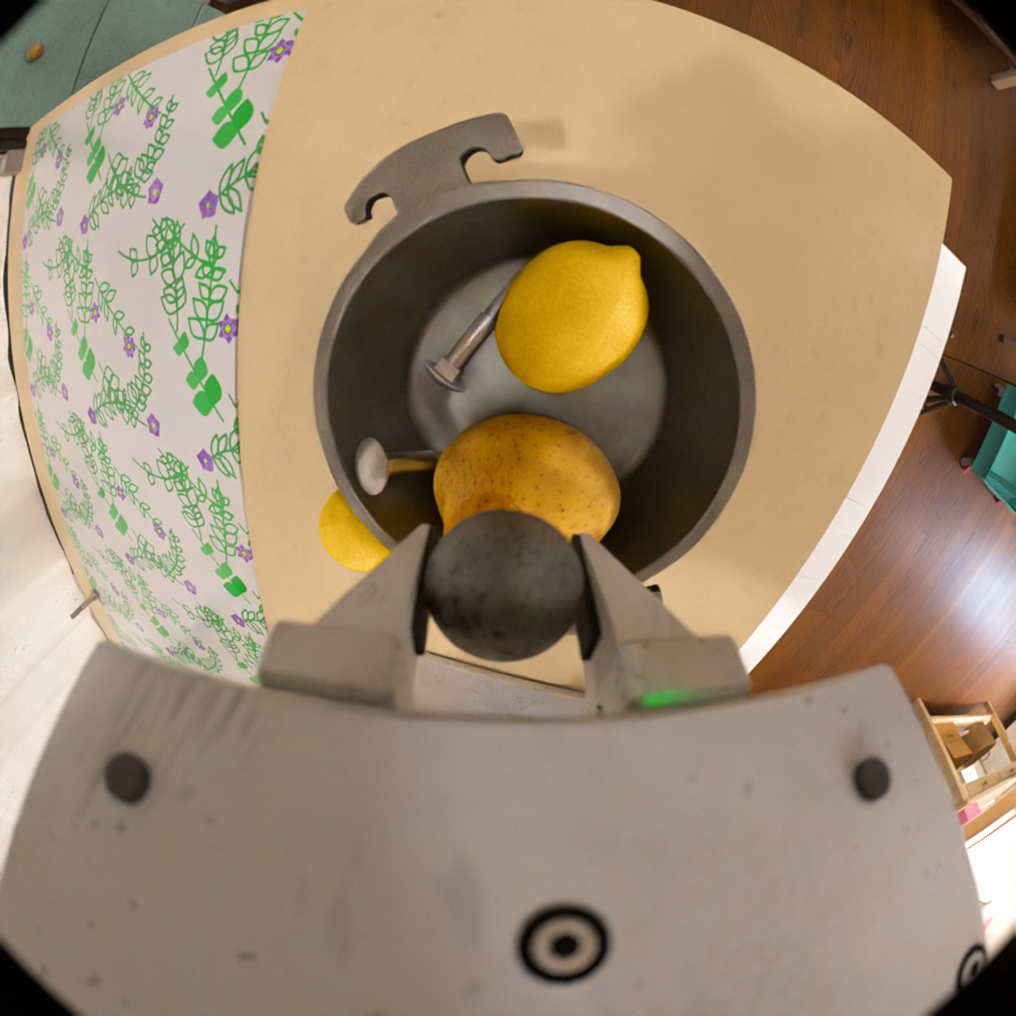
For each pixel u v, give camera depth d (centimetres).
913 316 14.1
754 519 21.8
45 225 16.6
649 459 19.8
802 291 15.5
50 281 19.6
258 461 25.2
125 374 23.2
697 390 16.2
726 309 11.7
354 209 11.9
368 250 12.5
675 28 9.9
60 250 18.1
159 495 28.6
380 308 15.7
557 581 7.1
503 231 14.2
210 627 36.9
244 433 24.3
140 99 12.0
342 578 29.0
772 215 14.1
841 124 10.2
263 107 13.7
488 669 31.4
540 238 14.8
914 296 13.5
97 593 42.9
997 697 124.9
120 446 26.9
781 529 21.8
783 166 12.6
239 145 14.9
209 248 18.1
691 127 12.8
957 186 39.5
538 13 10.6
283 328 20.6
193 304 20.0
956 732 108.3
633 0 9.3
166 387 23.2
